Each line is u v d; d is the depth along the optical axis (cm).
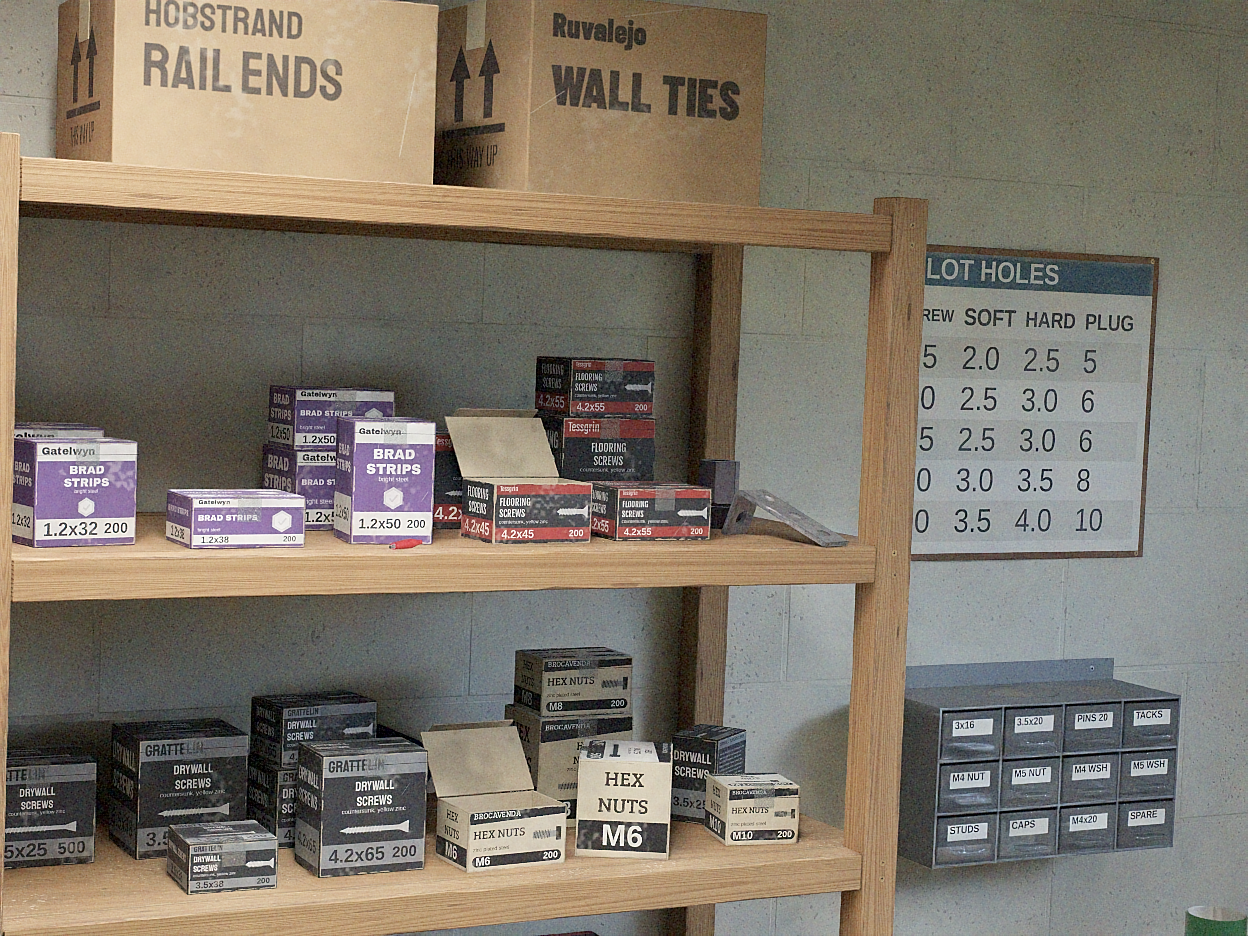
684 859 244.5
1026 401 308.5
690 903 240.7
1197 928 306.3
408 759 233.7
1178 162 318.8
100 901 218.5
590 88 235.7
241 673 261.7
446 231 263.8
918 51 297.5
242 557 215.0
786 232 239.6
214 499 219.1
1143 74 314.7
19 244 246.4
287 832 242.2
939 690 303.6
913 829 294.7
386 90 224.2
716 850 249.2
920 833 293.3
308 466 239.9
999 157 304.8
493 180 240.2
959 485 304.5
